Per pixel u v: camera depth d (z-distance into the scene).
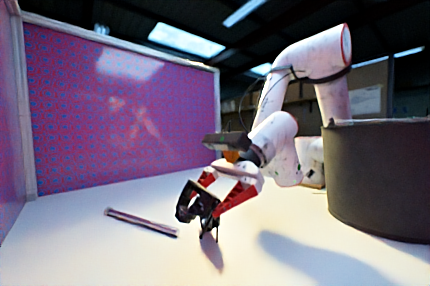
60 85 0.817
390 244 0.383
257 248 0.383
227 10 3.926
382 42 5.268
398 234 0.390
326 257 0.349
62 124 0.825
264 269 0.323
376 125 0.389
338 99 0.592
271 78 0.616
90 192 0.822
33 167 0.745
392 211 0.389
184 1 3.626
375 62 1.685
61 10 3.774
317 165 0.803
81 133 0.873
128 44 0.979
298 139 0.837
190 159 1.300
